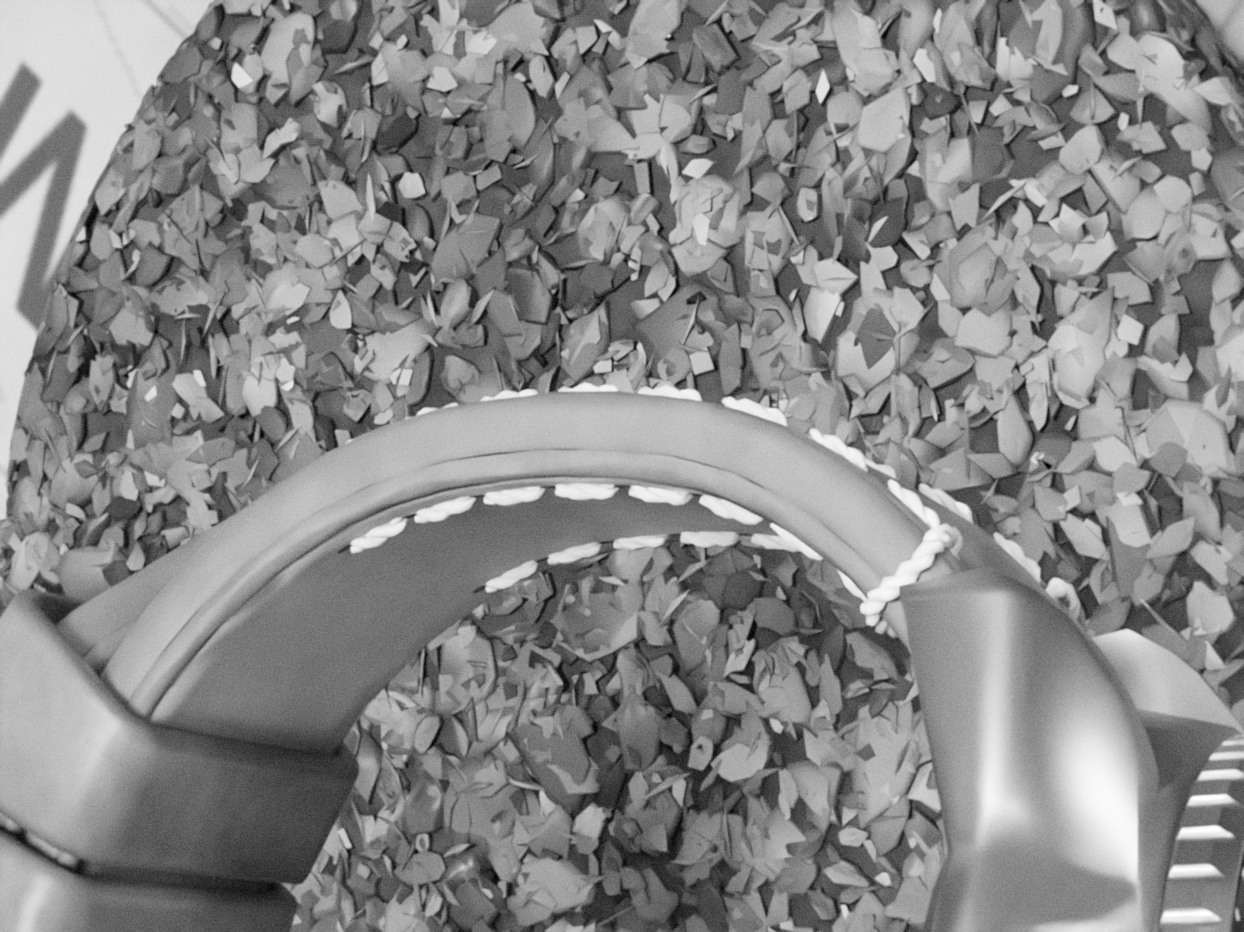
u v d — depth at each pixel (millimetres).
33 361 237
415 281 223
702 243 213
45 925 140
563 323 217
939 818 204
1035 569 140
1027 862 115
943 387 205
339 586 144
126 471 233
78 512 235
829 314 208
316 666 150
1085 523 200
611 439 132
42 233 255
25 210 255
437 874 220
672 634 213
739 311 211
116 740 140
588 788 215
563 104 218
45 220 254
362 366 224
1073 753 117
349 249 225
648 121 215
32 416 237
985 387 203
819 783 207
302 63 227
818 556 130
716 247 212
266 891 156
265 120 229
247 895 154
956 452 204
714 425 130
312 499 138
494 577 152
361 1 226
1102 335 200
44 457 236
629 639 214
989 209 204
